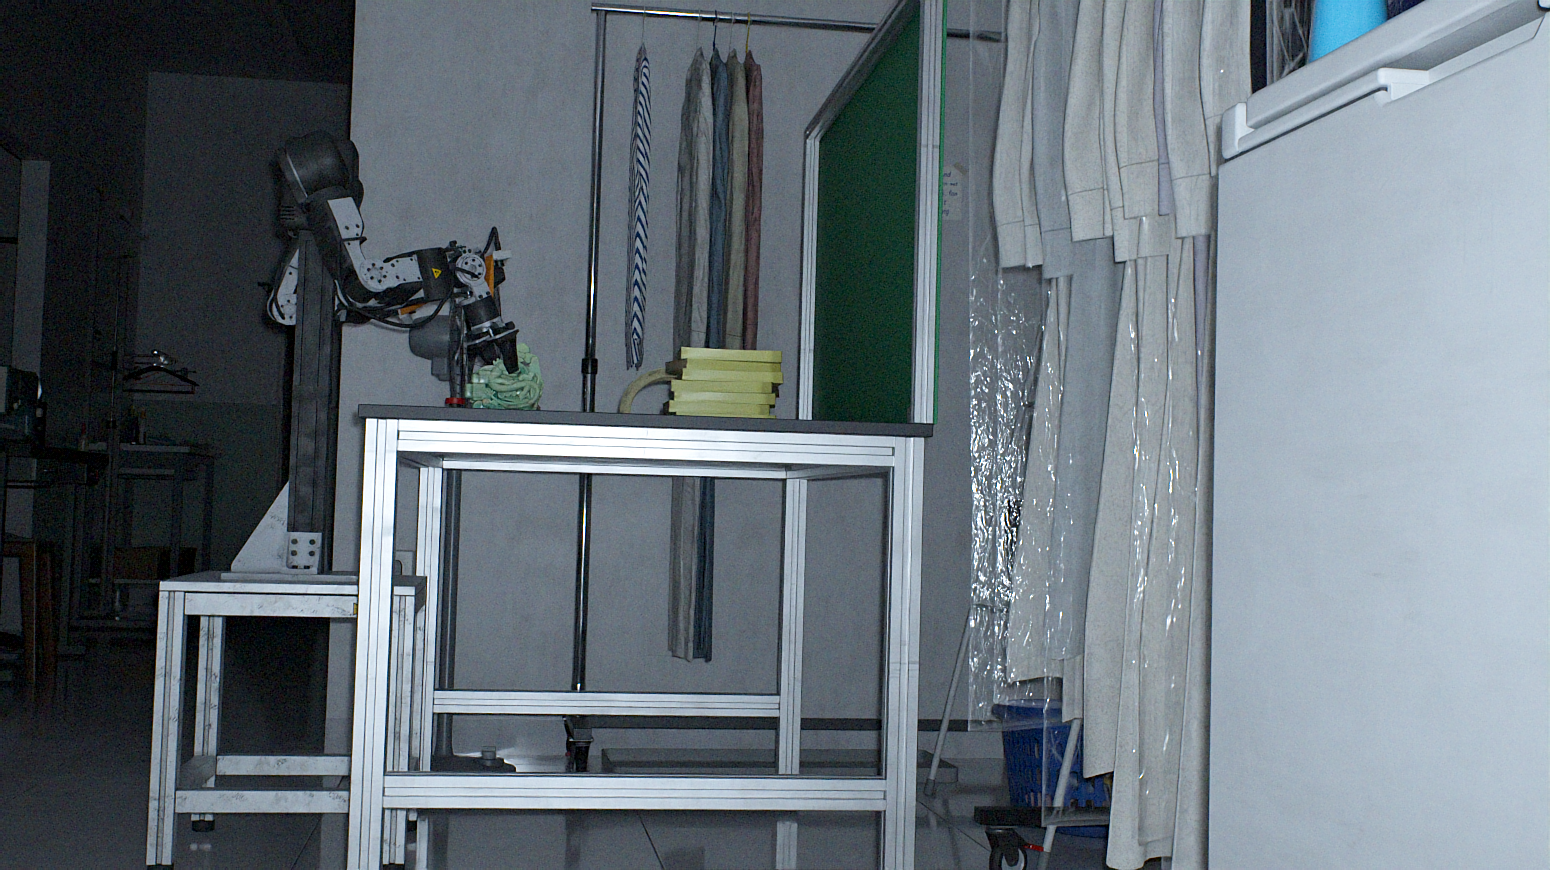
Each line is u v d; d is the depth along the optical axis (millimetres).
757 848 3241
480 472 4400
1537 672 934
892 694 2628
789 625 3795
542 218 4455
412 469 4374
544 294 4446
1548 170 941
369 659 2541
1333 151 1185
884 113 3131
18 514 7964
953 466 4591
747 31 4561
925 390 2654
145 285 10119
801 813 3632
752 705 3786
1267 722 1253
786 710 3785
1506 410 971
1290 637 1222
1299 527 1215
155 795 2856
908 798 2624
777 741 3808
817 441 2632
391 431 2551
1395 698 1078
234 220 10214
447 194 4420
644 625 4445
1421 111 1073
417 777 2531
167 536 10071
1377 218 1122
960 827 3522
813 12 4591
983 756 4556
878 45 3082
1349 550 1143
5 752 4183
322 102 10325
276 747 4386
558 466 3747
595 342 4166
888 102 3097
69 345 8542
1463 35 1092
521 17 4471
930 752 4535
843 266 3510
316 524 3102
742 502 4499
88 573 8863
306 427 3108
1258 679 1271
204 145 10208
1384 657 1093
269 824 3347
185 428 10115
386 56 4413
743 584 4490
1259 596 1274
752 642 4486
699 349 2835
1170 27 2226
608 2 4508
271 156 10264
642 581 4450
